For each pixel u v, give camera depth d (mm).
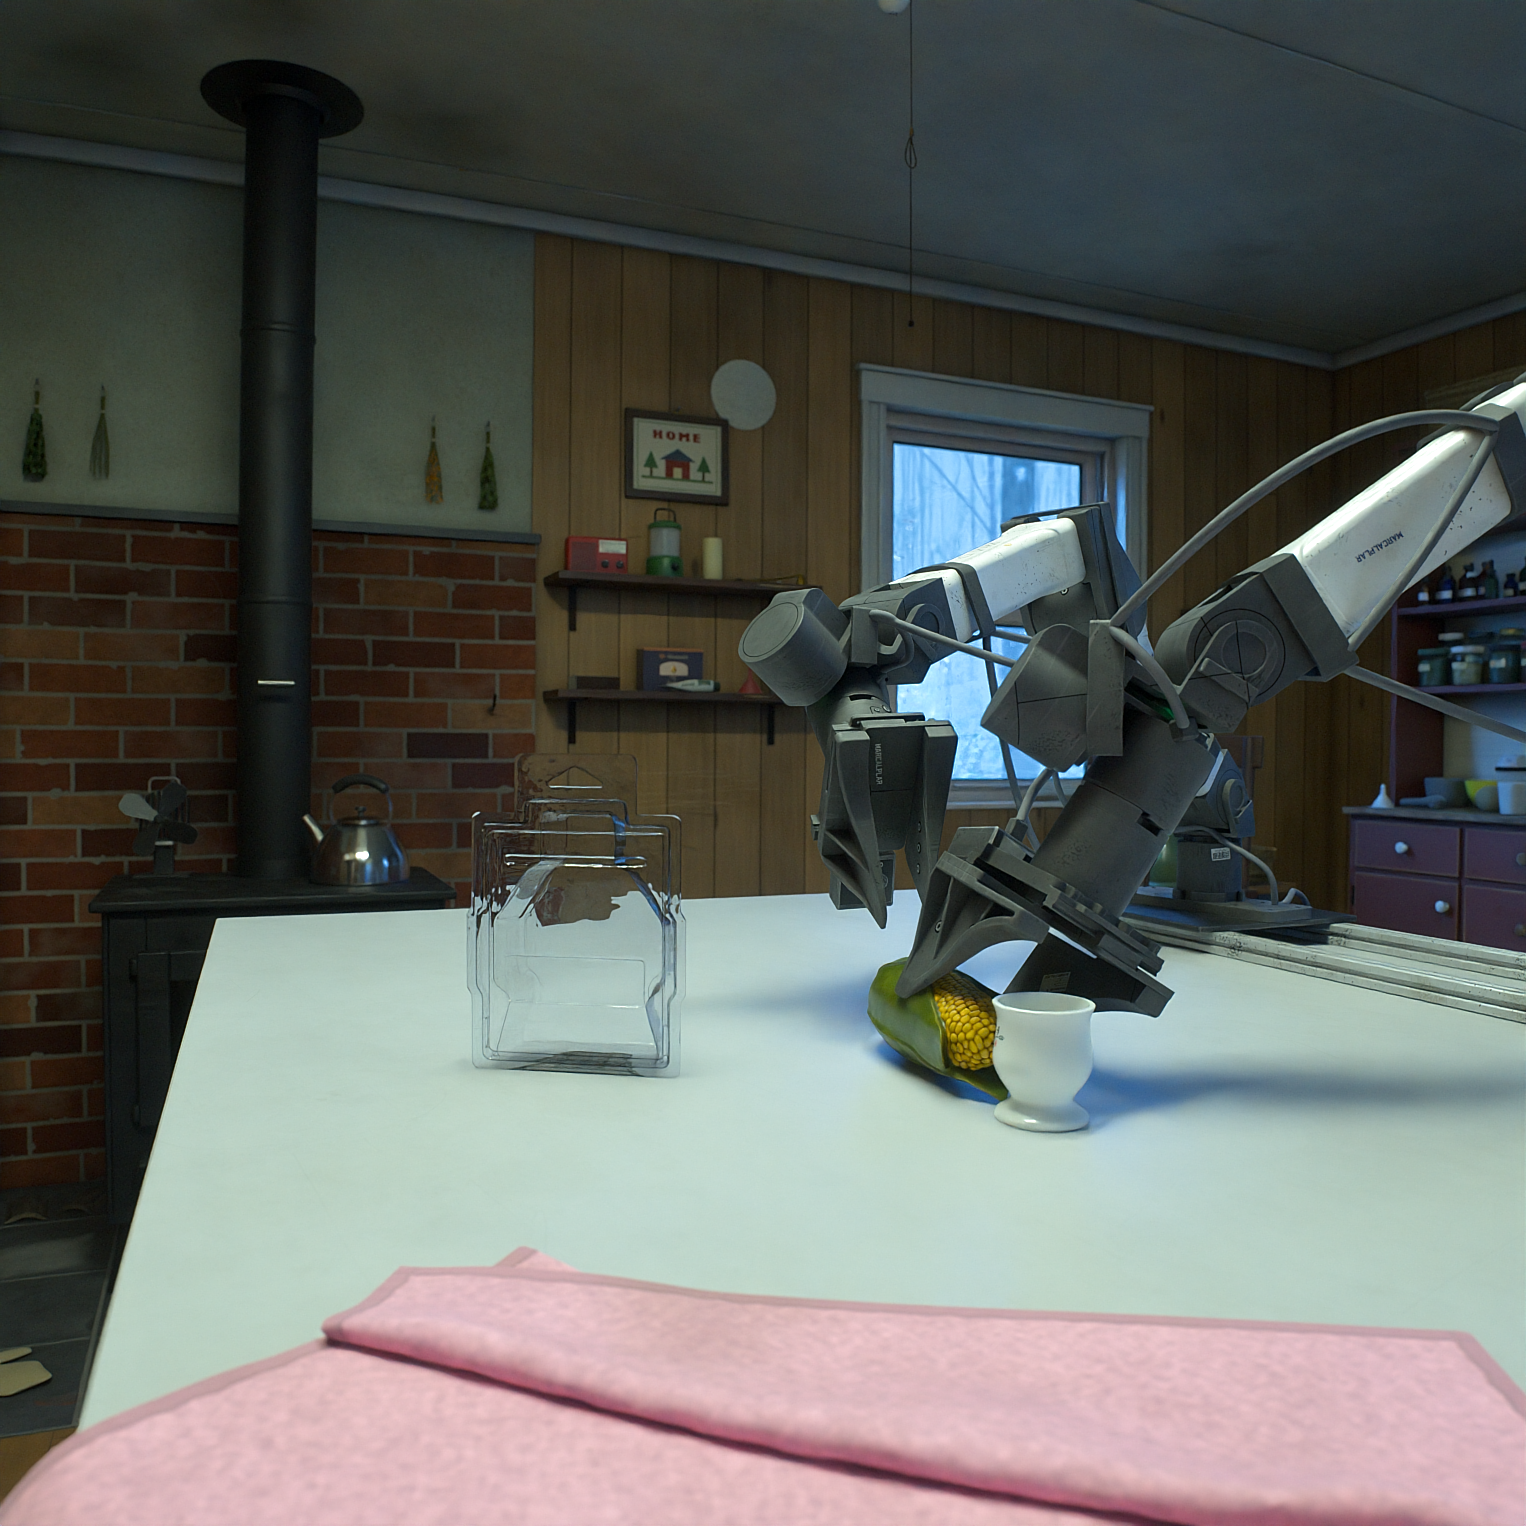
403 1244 462
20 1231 2511
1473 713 654
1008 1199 514
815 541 3571
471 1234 473
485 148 2872
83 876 2803
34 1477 311
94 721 2807
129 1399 346
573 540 3182
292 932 1210
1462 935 3456
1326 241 3348
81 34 2358
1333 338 4144
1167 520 4075
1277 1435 330
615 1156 566
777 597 873
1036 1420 325
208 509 2945
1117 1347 382
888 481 3773
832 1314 406
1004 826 3841
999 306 3782
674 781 3415
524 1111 633
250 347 2579
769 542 3515
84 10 2277
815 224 3305
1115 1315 404
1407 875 3627
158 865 2592
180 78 2535
